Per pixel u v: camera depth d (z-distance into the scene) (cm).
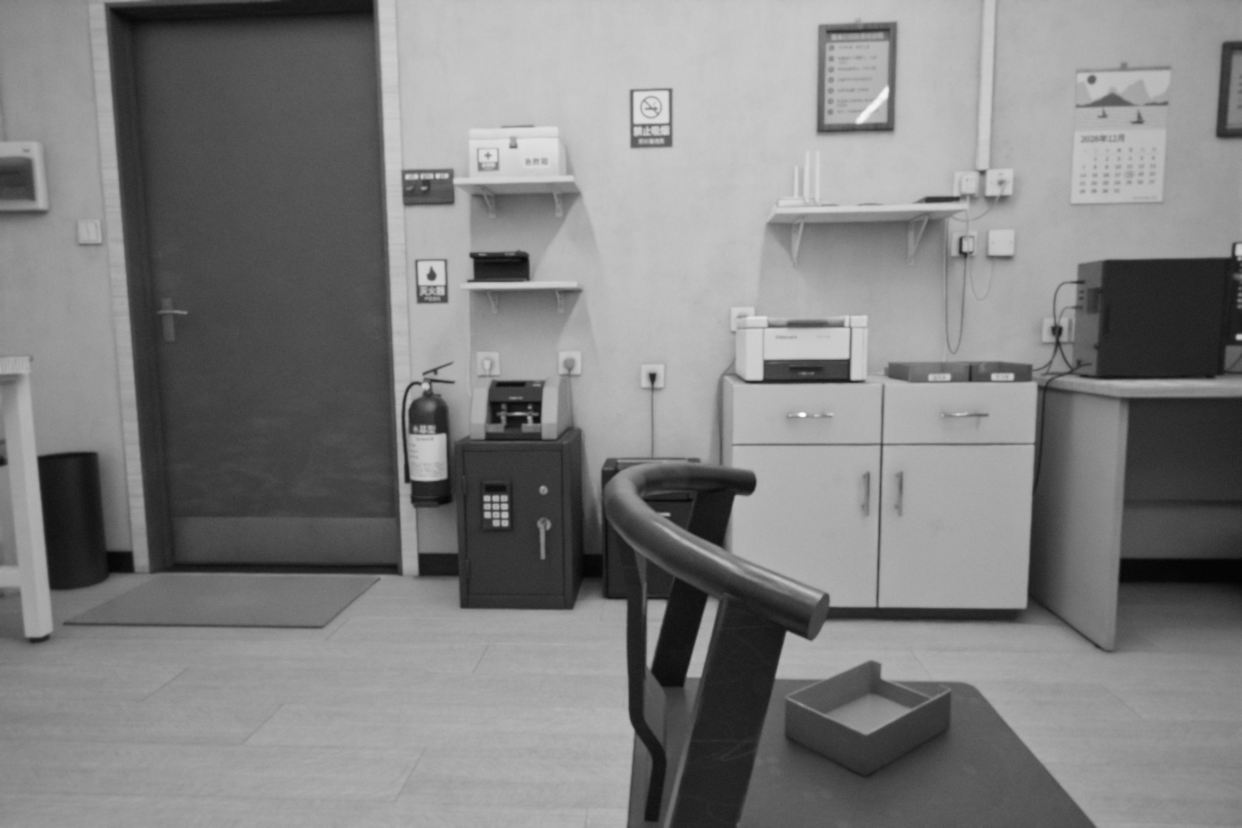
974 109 269.3
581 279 284.2
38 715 192.4
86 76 287.2
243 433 308.3
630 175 279.0
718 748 56.5
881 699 100.6
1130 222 270.2
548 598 261.0
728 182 277.1
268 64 291.6
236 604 267.5
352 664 220.0
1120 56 264.5
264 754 173.4
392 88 279.6
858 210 251.4
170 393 308.3
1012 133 269.4
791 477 242.3
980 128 268.0
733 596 56.4
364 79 290.1
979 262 274.8
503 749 174.3
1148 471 269.5
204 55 292.7
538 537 259.0
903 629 241.1
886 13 267.6
